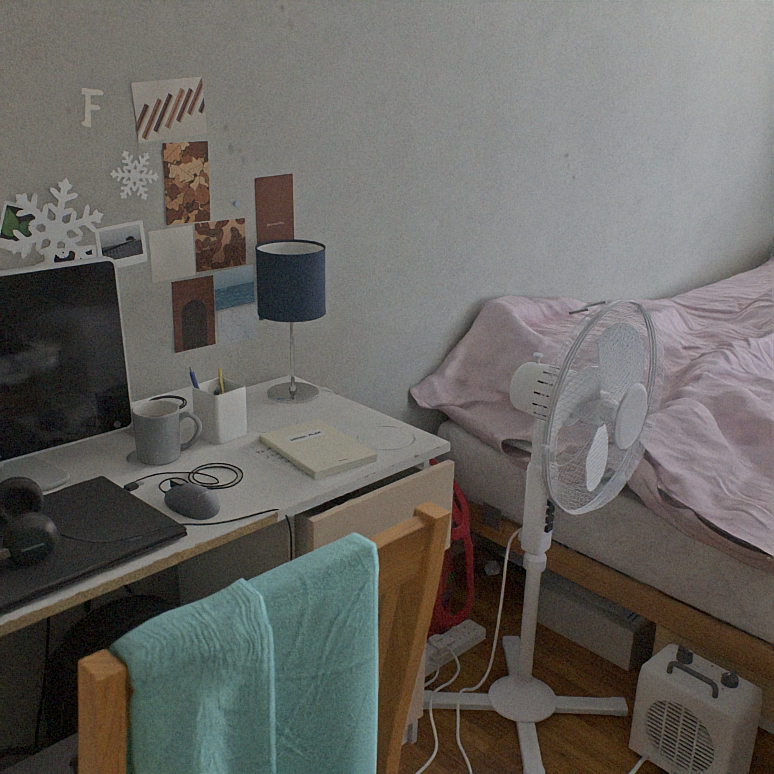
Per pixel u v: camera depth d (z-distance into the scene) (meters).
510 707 2.101
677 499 1.982
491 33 2.280
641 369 1.899
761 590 1.911
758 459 2.149
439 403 2.422
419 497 1.710
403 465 1.703
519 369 1.881
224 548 1.761
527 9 2.347
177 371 1.910
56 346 1.582
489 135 2.379
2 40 1.502
